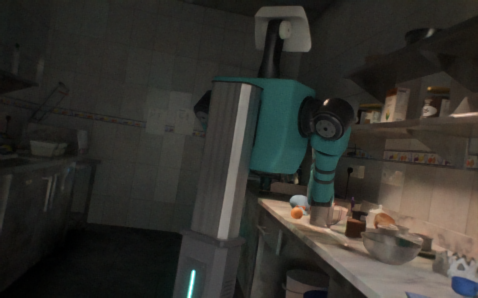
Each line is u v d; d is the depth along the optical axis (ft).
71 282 10.191
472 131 5.235
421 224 6.629
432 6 7.590
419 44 5.782
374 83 8.349
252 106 3.654
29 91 13.979
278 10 4.194
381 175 8.053
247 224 10.221
